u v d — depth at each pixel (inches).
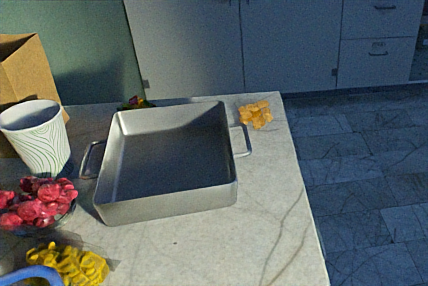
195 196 21.07
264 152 26.62
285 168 25.40
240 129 28.64
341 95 94.86
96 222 21.24
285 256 19.98
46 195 19.30
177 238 20.61
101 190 21.14
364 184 70.09
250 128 28.79
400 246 59.48
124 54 69.04
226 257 19.79
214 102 27.94
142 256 19.64
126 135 27.19
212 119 28.55
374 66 88.70
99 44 56.35
